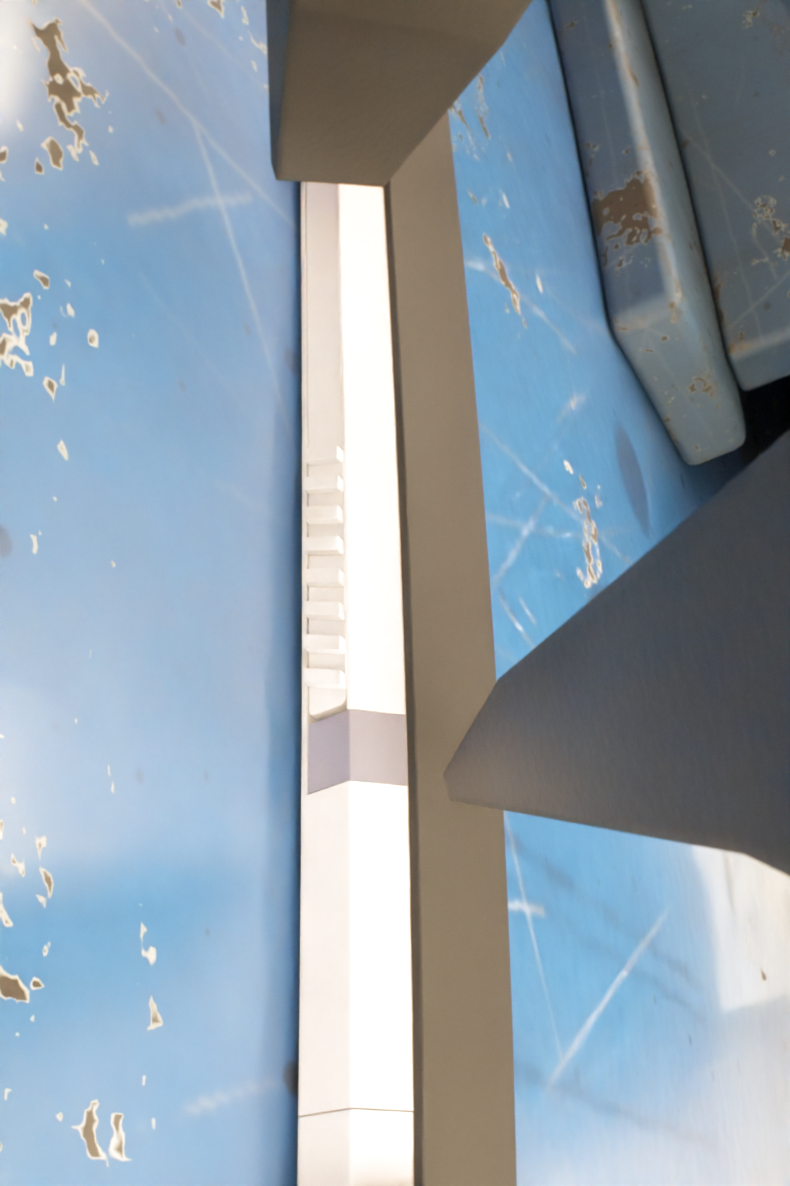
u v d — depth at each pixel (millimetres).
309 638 89
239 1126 75
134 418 80
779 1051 200
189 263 89
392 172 92
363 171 91
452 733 90
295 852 86
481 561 101
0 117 74
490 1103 85
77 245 78
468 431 105
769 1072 191
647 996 143
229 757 81
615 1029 132
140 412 80
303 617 91
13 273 72
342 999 80
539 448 147
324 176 91
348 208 102
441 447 99
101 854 70
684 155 224
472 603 98
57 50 80
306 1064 80
